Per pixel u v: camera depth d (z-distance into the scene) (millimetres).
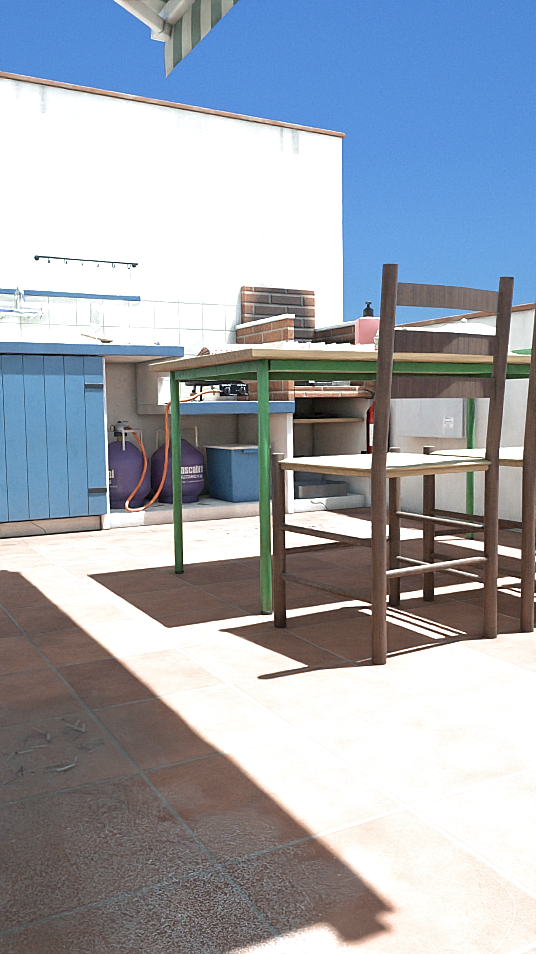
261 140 4796
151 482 4390
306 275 5009
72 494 3766
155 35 2824
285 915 905
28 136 4164
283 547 2076
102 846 1054
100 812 1143
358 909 914
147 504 4046
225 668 1772
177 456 2775
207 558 3092
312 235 5009
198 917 903
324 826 1096
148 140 4468
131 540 3549
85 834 1084
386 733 1406
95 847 1051
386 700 1565
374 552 1762
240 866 1003
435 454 2290
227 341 4772
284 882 968
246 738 1393
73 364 3724
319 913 907
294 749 1345
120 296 4440
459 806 1146
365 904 923
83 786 1223
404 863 1004
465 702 1548
